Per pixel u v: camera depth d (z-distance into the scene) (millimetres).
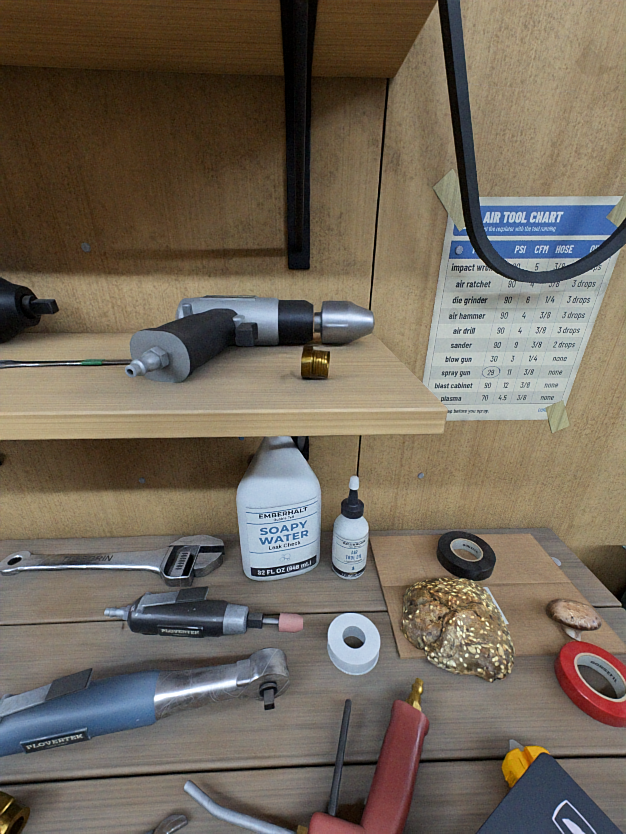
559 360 454
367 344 373
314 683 362
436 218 382
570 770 305
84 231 375
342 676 368
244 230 380
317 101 337
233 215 373
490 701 349
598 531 582
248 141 348
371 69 315
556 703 349
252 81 329
